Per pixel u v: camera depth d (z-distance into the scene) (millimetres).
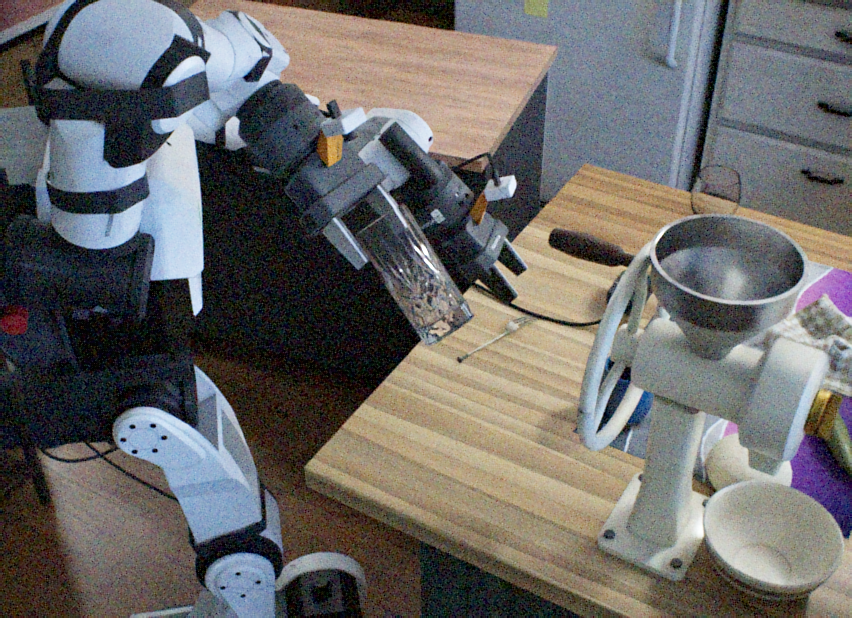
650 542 1415
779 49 3019
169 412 1542
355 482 1527
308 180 1191
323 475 1540
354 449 1577
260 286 2847
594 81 3192
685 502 1401
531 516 1472
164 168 1289
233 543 1725
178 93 946
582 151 3350
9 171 1262
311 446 2838
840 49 2915
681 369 1235
